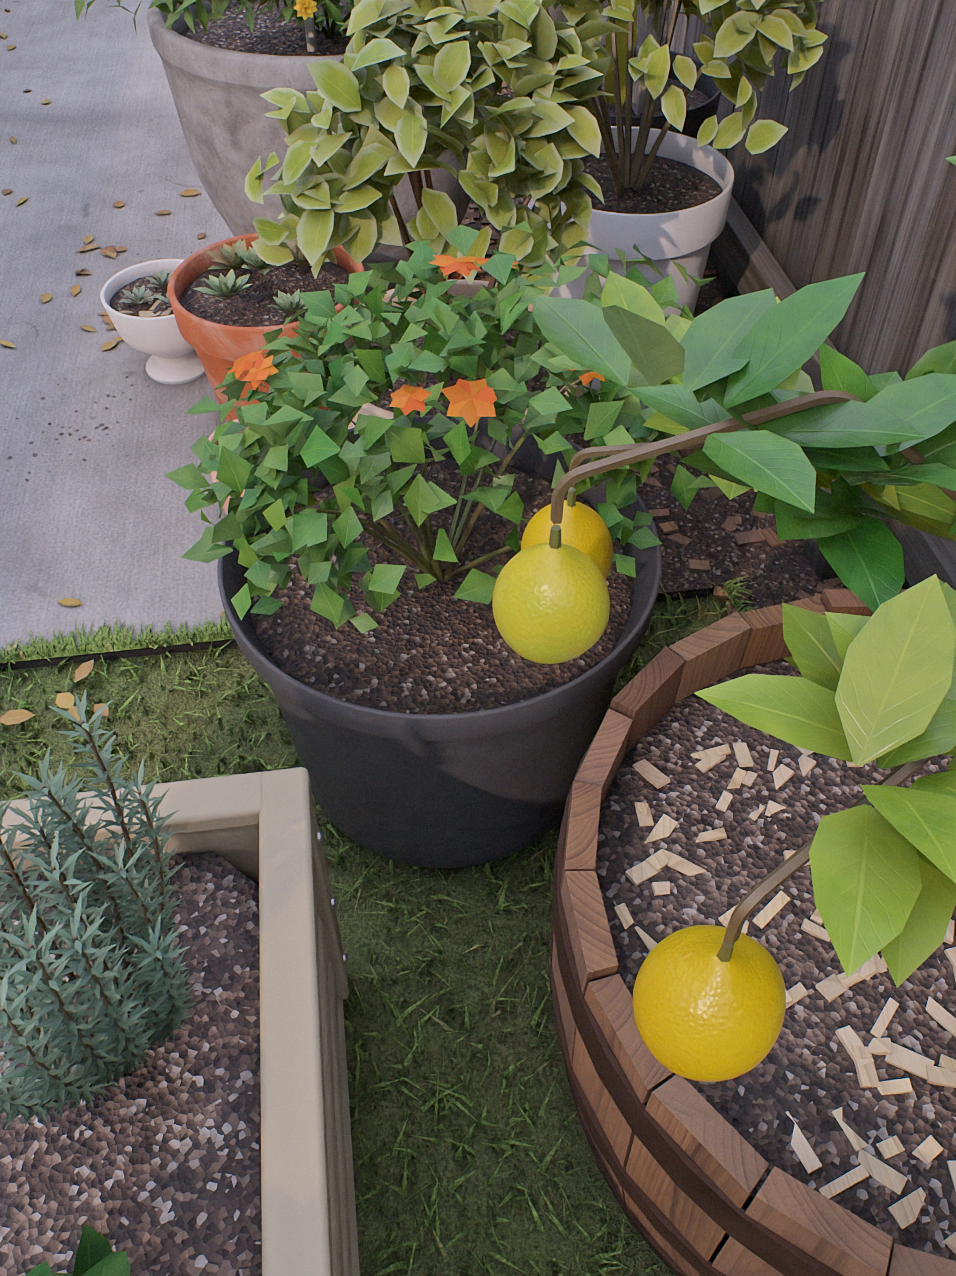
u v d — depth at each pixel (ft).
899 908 1.028
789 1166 2.079
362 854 3.680
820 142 4.788
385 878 3.616
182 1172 2.116
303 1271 1.834
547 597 1.511
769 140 3.728
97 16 9.300
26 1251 2.017
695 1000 1.306
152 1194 2.089
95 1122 2.184
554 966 2.595
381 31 3.183
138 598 4.421
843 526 1.381
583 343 1.430
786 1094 2.173
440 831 3.327
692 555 4.614
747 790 2.670
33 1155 2.140
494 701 2.931
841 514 1.418
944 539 3.991
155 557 4.589
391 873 3.629
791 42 3.548
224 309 4.668
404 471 2.483
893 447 1.435
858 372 1.529
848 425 1.356
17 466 5.017
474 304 2.782
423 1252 2.847
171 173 7.140
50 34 9.001
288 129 3.470
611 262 4.561
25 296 6.068
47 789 1.781
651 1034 1.351
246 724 4.059
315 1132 1.991
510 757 3.040
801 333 1.328
